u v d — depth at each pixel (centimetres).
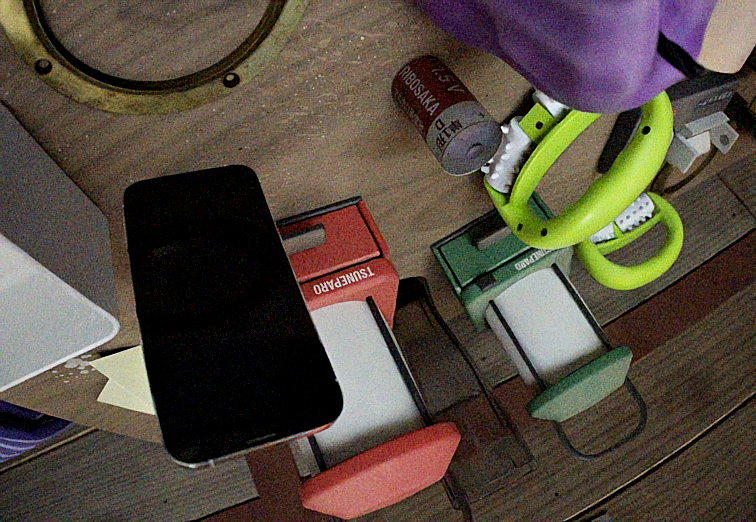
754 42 22.2
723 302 52.7
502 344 39.3
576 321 35.4
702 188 61.1
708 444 45.7
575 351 34.2
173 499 54.1
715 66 23.5
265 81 21.2
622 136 36.9
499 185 32.5
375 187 31.2
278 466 53.9
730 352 50.0
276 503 51.7
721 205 59.3
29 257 14.3
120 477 56.5
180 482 55.1
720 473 43.9
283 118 23.5
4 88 15.2
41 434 46.0
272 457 54.5
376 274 27.7
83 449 59.3
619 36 11.7
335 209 30.5
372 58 22.7
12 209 14.1
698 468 44.8
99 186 21.5
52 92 16.5
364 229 29.5
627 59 12.1
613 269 45.4
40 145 18.0
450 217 38.5
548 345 35.1
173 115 20.4
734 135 39.1
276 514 51.1
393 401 24.7
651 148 23.5
